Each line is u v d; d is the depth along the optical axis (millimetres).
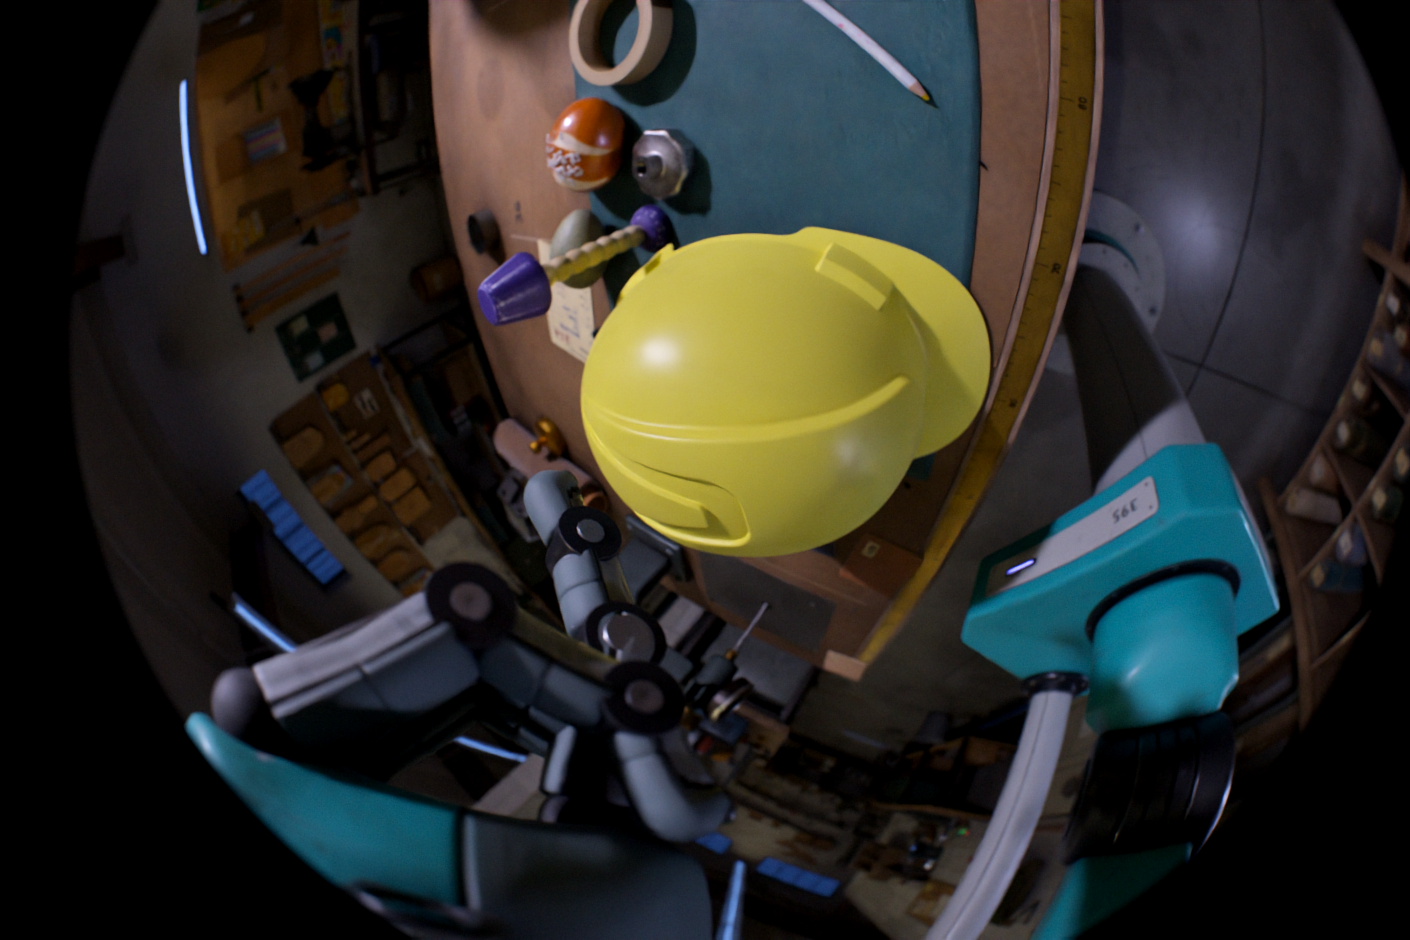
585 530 89
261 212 1328
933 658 1878
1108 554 207
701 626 1730
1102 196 690
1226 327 596
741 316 204
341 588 2113
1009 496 1211
